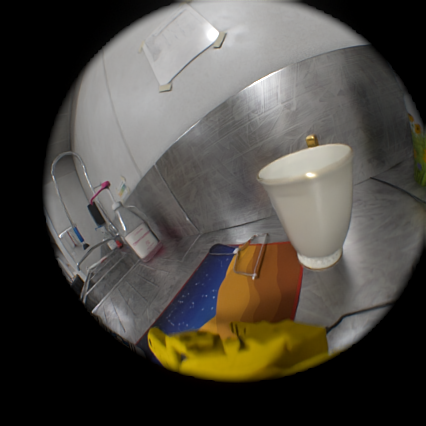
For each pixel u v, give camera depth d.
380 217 0.101
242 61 0.191
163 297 0.163
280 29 0.131
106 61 0.234
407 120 0.087
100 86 0.307
